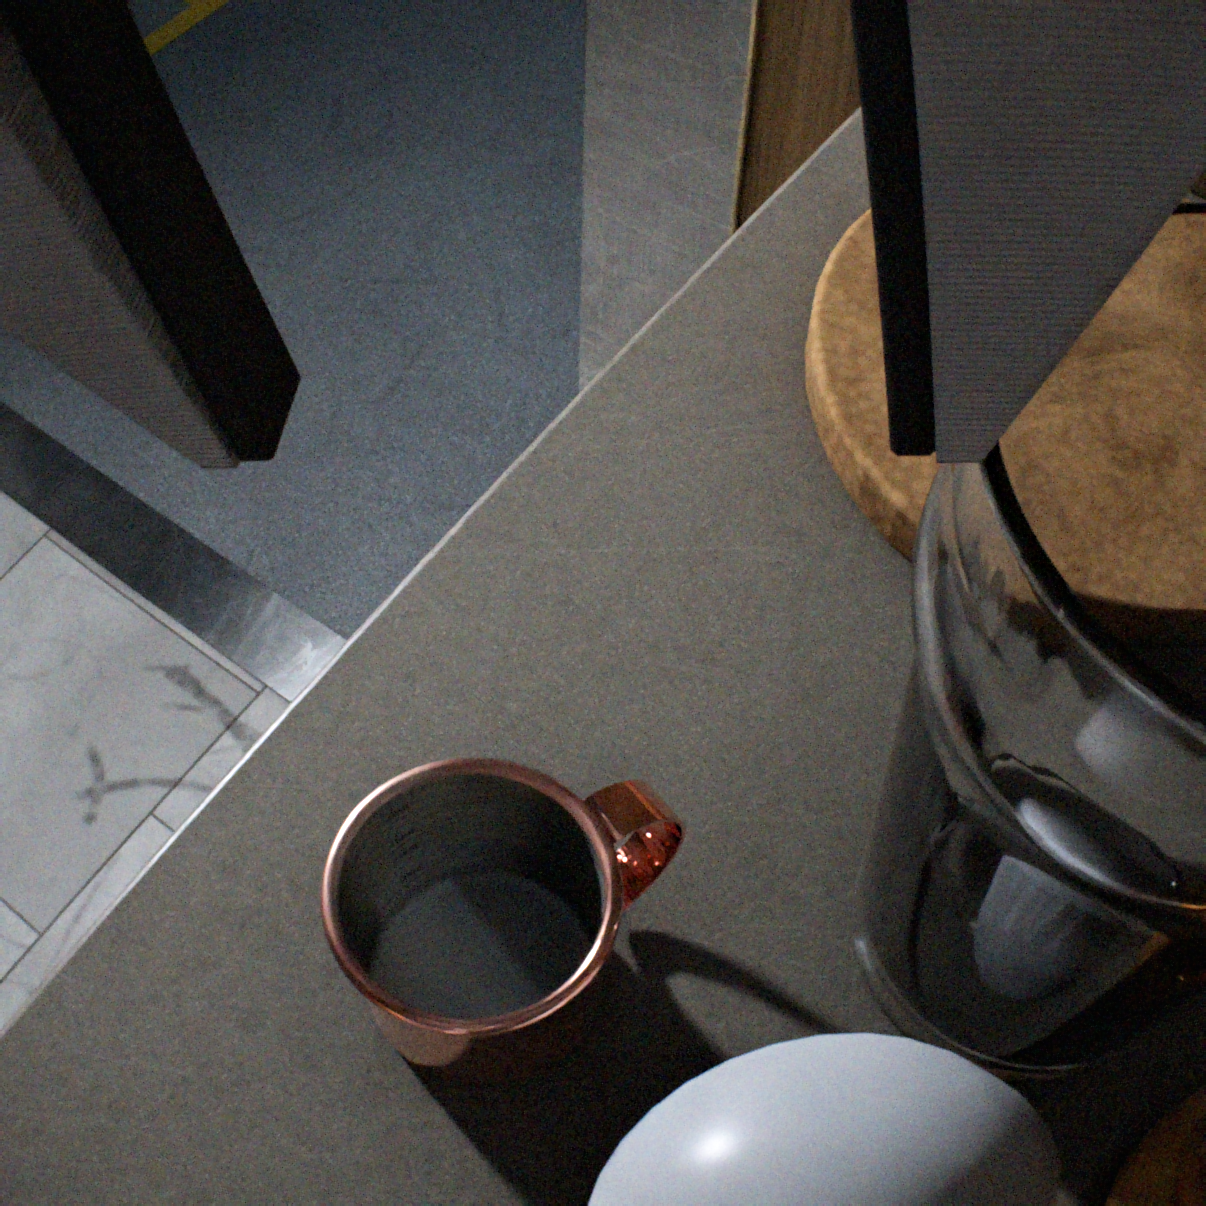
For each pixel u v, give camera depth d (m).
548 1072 0.276
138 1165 0.262
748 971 0.288
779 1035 0.281
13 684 1.364
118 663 1.380
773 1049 0.234
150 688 1.366
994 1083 0.228
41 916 1.239
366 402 1.554
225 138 1.787
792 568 0.339
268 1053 0.276
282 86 1.844
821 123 0.512
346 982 0.285
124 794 1.307
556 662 0.325
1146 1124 0.270
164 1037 0.277
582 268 0.642
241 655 1.385
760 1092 0.220
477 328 1.613
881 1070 0.221
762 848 0.302
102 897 1.252
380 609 0.332
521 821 0.275
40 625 1.400
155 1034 0.277
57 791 1.305
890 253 0.056
